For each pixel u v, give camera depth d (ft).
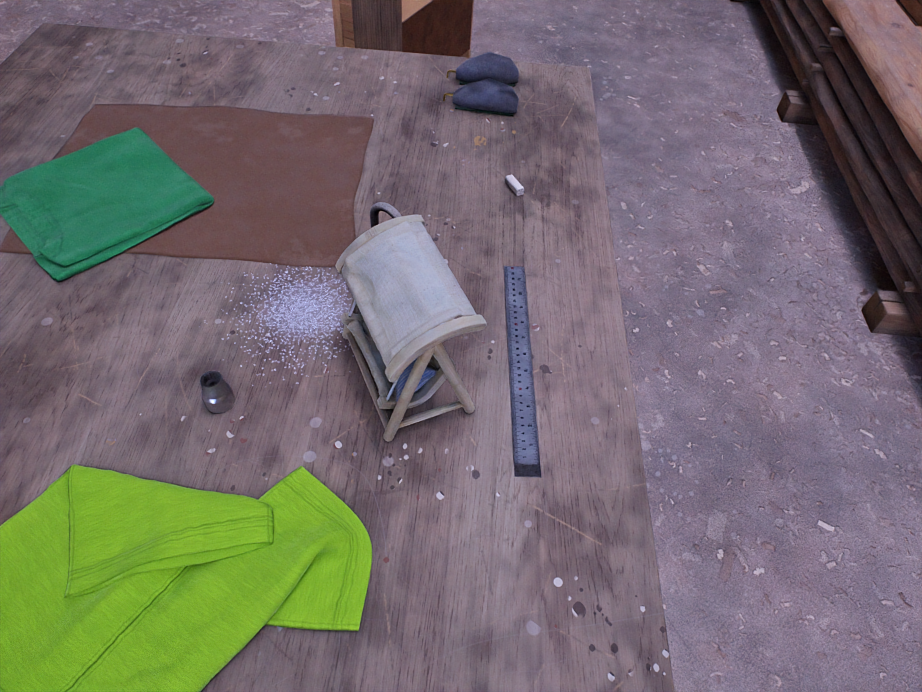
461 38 8.858
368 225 3.006
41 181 2.984
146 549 1.919
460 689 1.798
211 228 2.928
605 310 2.746
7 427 2.235
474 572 2.007
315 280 2.763
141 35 4.010
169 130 3.388
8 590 1.880
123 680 1.729
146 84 3.660
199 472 2.168
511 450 2.289
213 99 3.602
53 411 2.285
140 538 1.968
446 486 2.187
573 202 3.200
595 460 2.282
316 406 2.360
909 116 6.444
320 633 1.869
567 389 2.472
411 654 1.848
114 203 2.954
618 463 2.280
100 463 2.169
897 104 6.630
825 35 8.277
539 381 2.489
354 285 2.196
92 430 2.246
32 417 2.265
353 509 2.116
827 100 7.941
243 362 2.467
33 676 1.731
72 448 2.198
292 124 3.482
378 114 3.599
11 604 1.856
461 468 2.233
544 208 3.157
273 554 1.962
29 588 1.888
